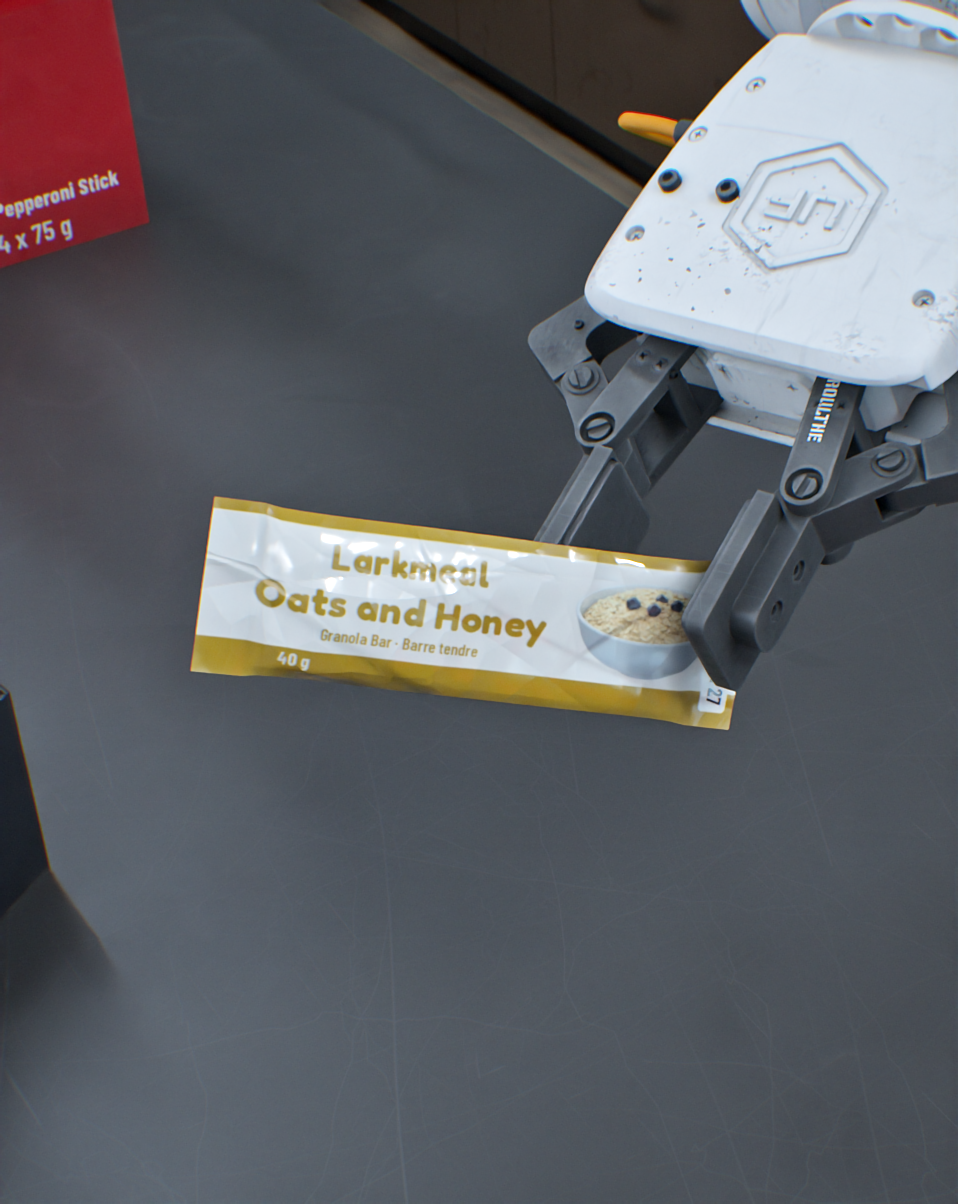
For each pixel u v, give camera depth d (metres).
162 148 1.145
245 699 0.794
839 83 0.636
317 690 0.796
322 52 1.229
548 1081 0.650
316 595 0.581
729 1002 0.671
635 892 0.709
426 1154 0.632
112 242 1.068
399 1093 0.650
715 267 0.617
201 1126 0.643
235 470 0.909
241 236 1.066
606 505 0.616
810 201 0.618
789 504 0.594
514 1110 0.643
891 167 0.615
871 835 0.724
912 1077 0.645
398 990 0.681
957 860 0.713
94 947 0.702
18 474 0.914
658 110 3.081
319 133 1.150
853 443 0.609
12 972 0.695
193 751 0.773
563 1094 0.646
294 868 0.725
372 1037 0.667
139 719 0.788
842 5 0.642
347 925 0.704
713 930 0.695
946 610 0.815
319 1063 0.660
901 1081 0.644
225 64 1.223
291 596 0.580
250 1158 0.634
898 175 0.614
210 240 1.064
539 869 0.719
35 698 0.800
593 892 0.710
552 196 1.083
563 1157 0.629
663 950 0.689
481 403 0.940
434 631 0.590
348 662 0.588
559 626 0.599
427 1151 0.633
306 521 0.581
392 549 0.585
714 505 0.873
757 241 0.617
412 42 3.742
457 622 0.591
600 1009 0.671
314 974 0.688
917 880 0.707
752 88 0.648
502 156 1.119
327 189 1.100
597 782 0.751
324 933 0.702
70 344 0.994
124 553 0.867
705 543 0.854
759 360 0.606
